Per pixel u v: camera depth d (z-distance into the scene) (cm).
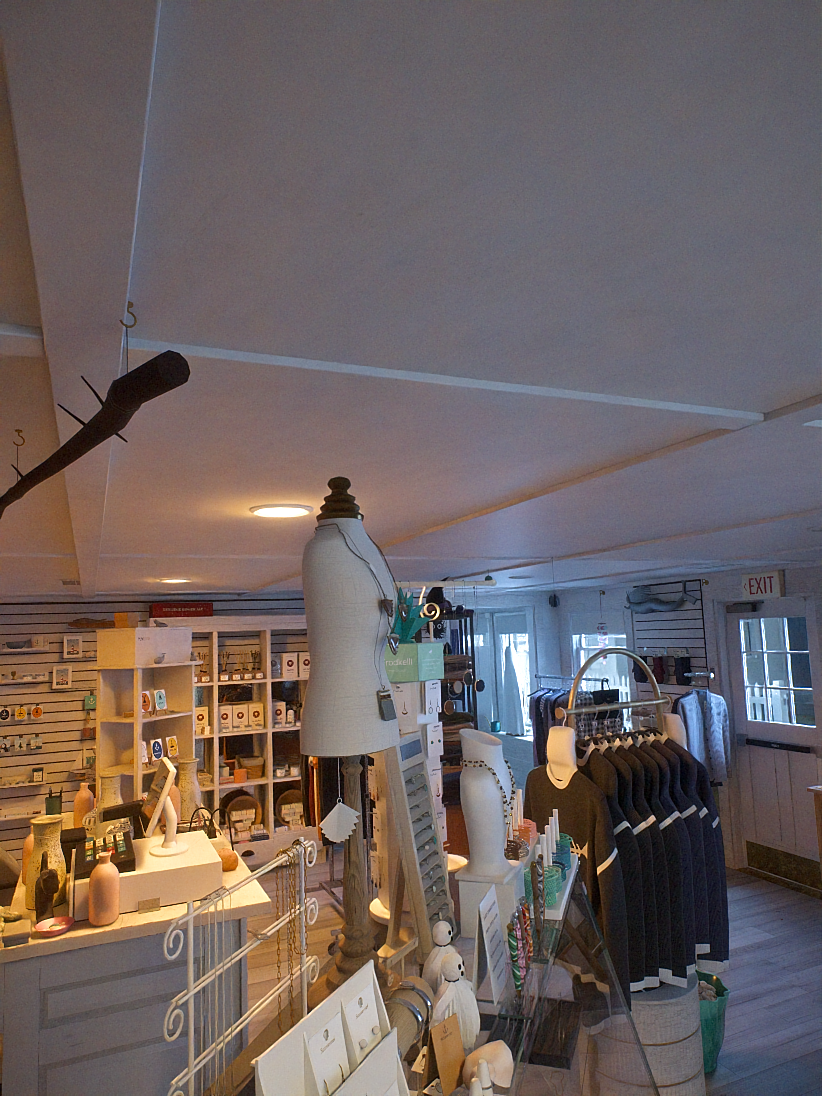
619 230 72.8
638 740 289.5
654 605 621.4
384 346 99.9
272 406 123.9
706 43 49.7
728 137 59.4
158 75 50.7
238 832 587.8
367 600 112.5
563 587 702.5
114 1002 204.4
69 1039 198.6
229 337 95.0
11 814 544.5
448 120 56.2
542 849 154.2
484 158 60.9
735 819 555.0
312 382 108.9
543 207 68.3
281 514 229.8
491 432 145.3
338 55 49.5
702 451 160.7
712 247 76.8
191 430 136.2
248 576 456.2
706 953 271.4
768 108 56.2
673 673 611.1
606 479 187.5
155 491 189.9
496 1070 90.1
